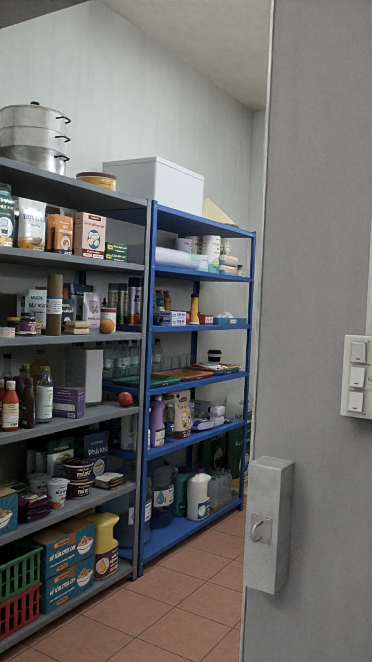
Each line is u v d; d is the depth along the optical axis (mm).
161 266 2875
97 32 3017
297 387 912
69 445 2684
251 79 4012
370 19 843
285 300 921
